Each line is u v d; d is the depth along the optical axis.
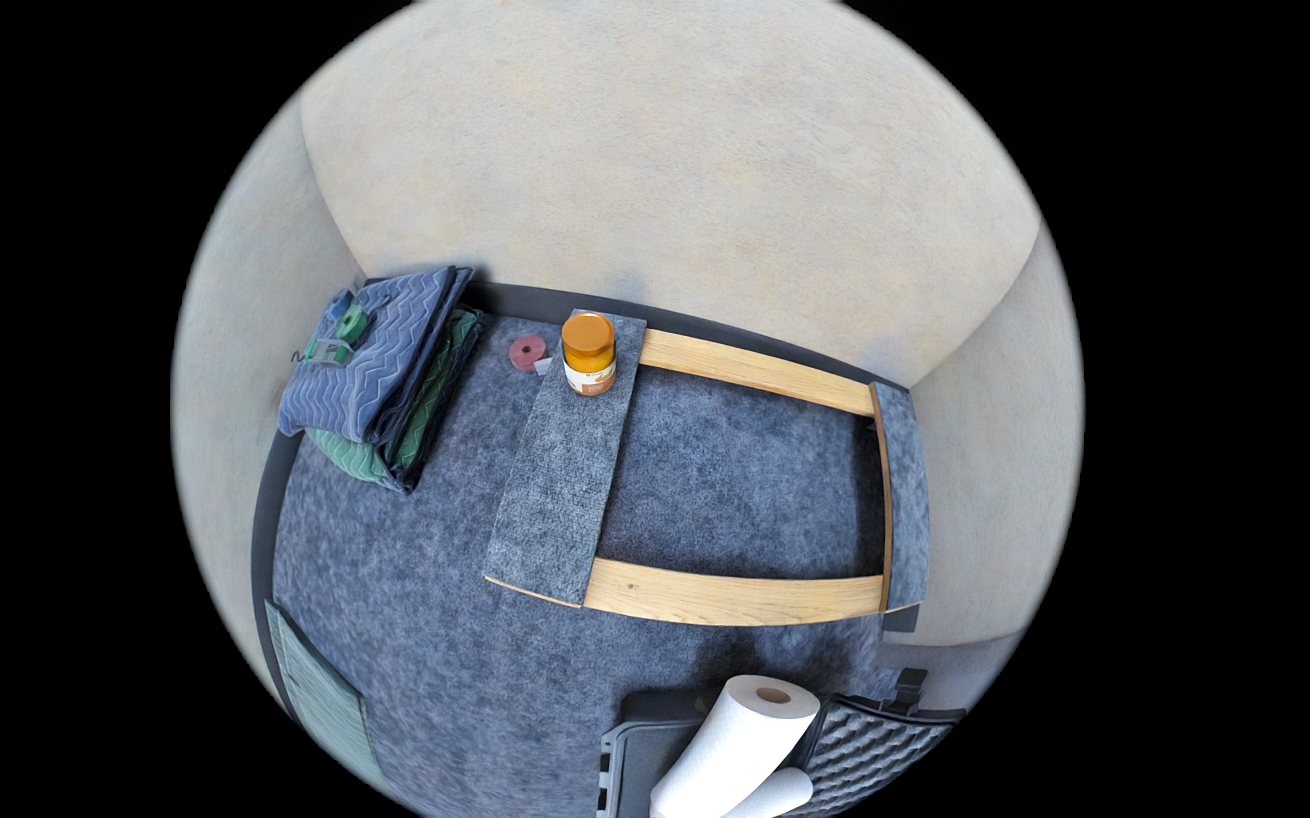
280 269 0.302
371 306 0.458
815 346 0.542
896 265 0.314
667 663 0.372
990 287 0.207
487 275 0.585
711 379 0.624
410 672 0.304
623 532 0.477
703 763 0.143
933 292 0.309
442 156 0.321
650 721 0.235
